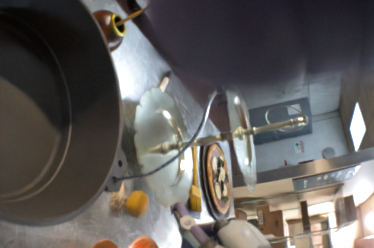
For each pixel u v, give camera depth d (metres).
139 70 0.713
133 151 0.613
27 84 0.350
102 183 0.321
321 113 6.332
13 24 0.320
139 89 0.695
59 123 0.402
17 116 0.326
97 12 0.469
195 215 0.843
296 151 6.255
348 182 2.913
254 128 0.595
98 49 0.383
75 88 0.403
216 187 1.087
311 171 2.429
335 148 5.879
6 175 0.290
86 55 0.387
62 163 0.366
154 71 0.799
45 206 0.271
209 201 0.997
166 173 0.653
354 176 2.685
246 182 0.528
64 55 0.386
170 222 0.702
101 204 0.471
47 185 0.330
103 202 0.478
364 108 3.897
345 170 2.377
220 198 1.125
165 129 0.697
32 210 0.249
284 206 3.908
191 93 3.981
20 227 0.297
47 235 0.337
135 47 0.714
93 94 0.399
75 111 0.403
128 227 0.530
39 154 0.354
